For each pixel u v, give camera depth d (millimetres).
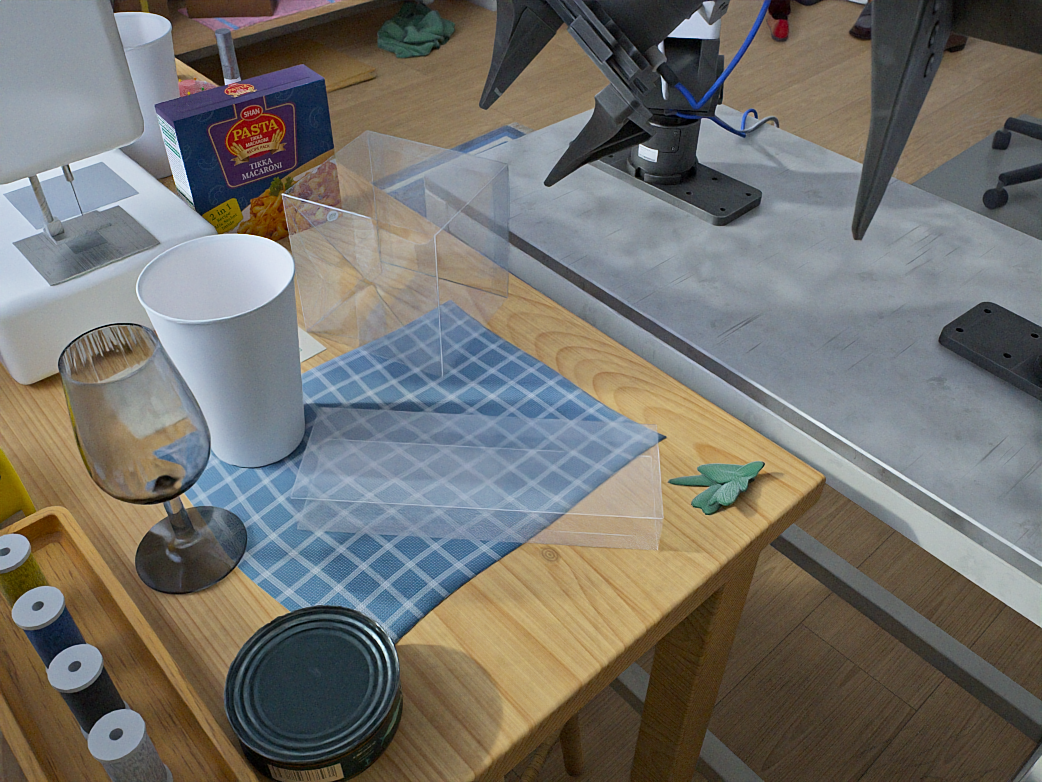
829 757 1225
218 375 533
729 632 705
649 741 827
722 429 629
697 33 776
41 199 619
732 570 559
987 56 3000
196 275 572
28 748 434
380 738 441
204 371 531
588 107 2695
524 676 488
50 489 584
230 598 524
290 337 551
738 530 563
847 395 673
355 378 665
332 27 3146
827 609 1400
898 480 617
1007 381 685
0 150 550
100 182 725
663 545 554
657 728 803
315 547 551
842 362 701
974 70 2915
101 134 586
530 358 683
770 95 2765
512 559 546
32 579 485
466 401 648
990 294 768
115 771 403
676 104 815
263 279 580
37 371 640
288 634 471
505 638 505
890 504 634
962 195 2331
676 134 849
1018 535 576
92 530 560
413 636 506
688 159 874
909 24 268
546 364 679
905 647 1351
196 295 578
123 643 496
